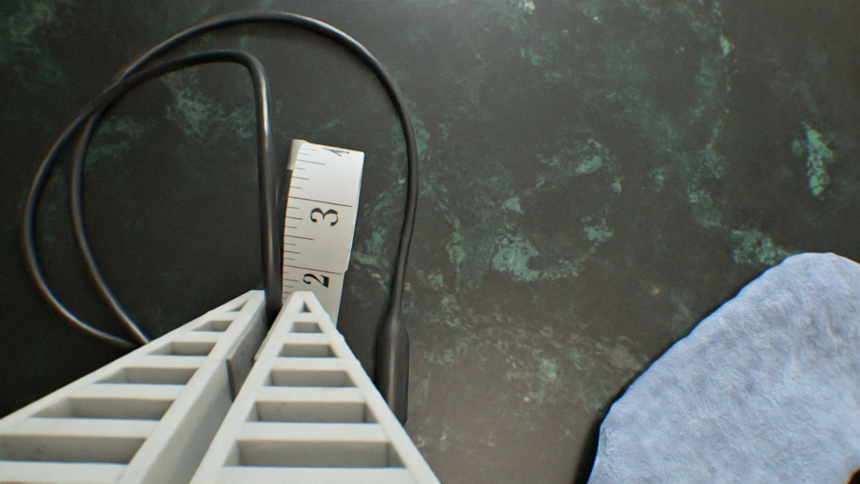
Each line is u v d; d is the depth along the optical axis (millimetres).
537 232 216
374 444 77
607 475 187
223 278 195
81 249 185
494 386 202
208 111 205
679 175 231
